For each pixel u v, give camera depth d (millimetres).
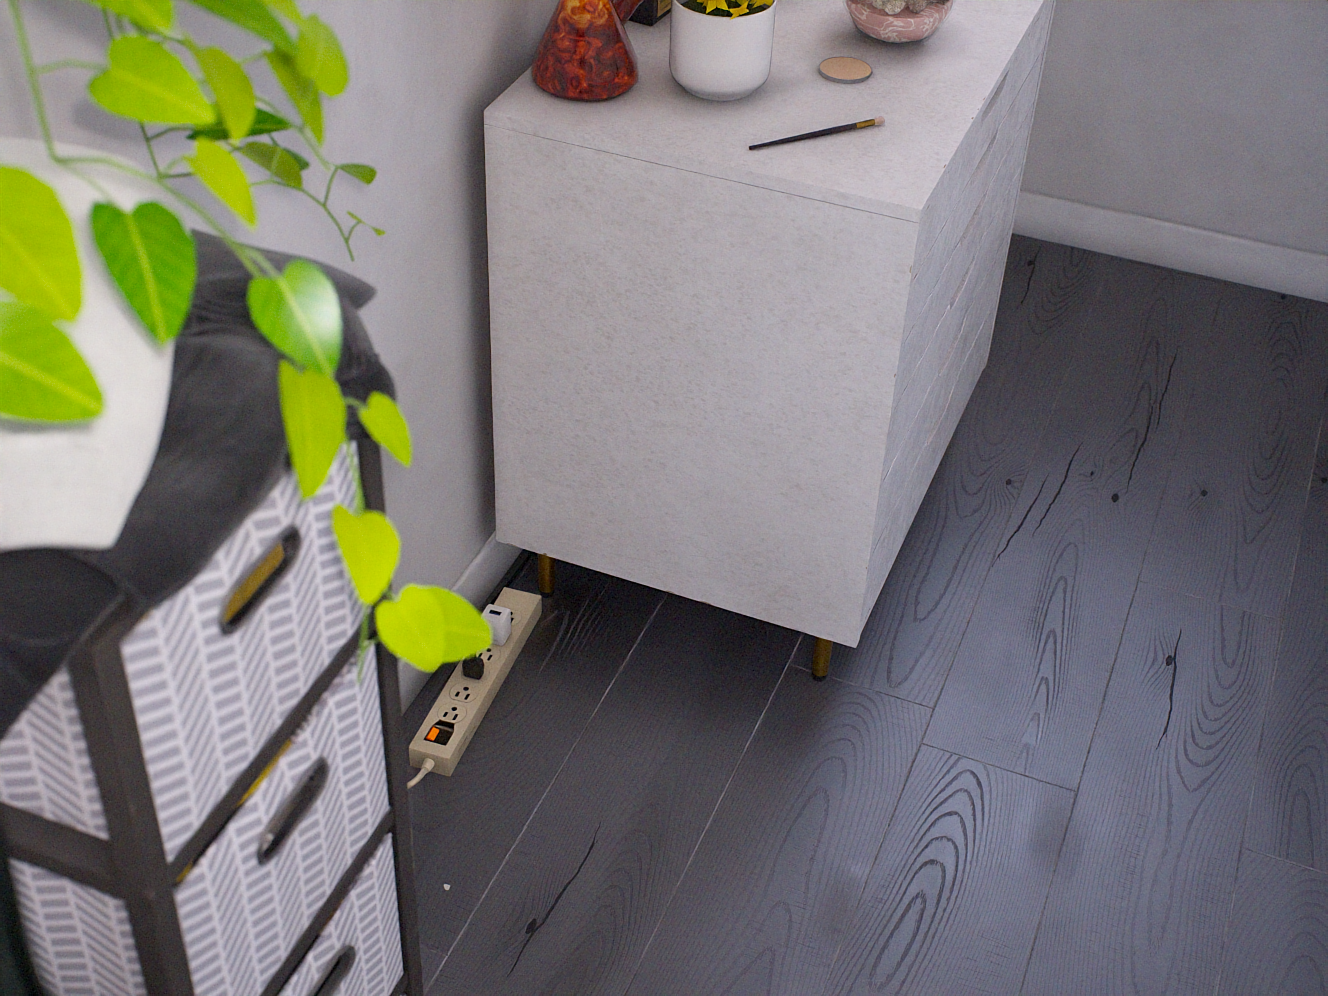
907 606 2331
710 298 1888
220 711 1065
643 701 2178
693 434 2009
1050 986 1874
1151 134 2910
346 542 907
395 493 1969
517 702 2169
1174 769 2122
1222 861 2015
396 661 1296
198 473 962
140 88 811
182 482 954
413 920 1480
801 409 1929
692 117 1864
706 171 1798
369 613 1235
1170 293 2963
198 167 845
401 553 2029
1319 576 2409
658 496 2085
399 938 1472
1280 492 2551
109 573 911
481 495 2216
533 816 2029
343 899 1448
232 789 1107
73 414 763
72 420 762
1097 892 1973
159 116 809
